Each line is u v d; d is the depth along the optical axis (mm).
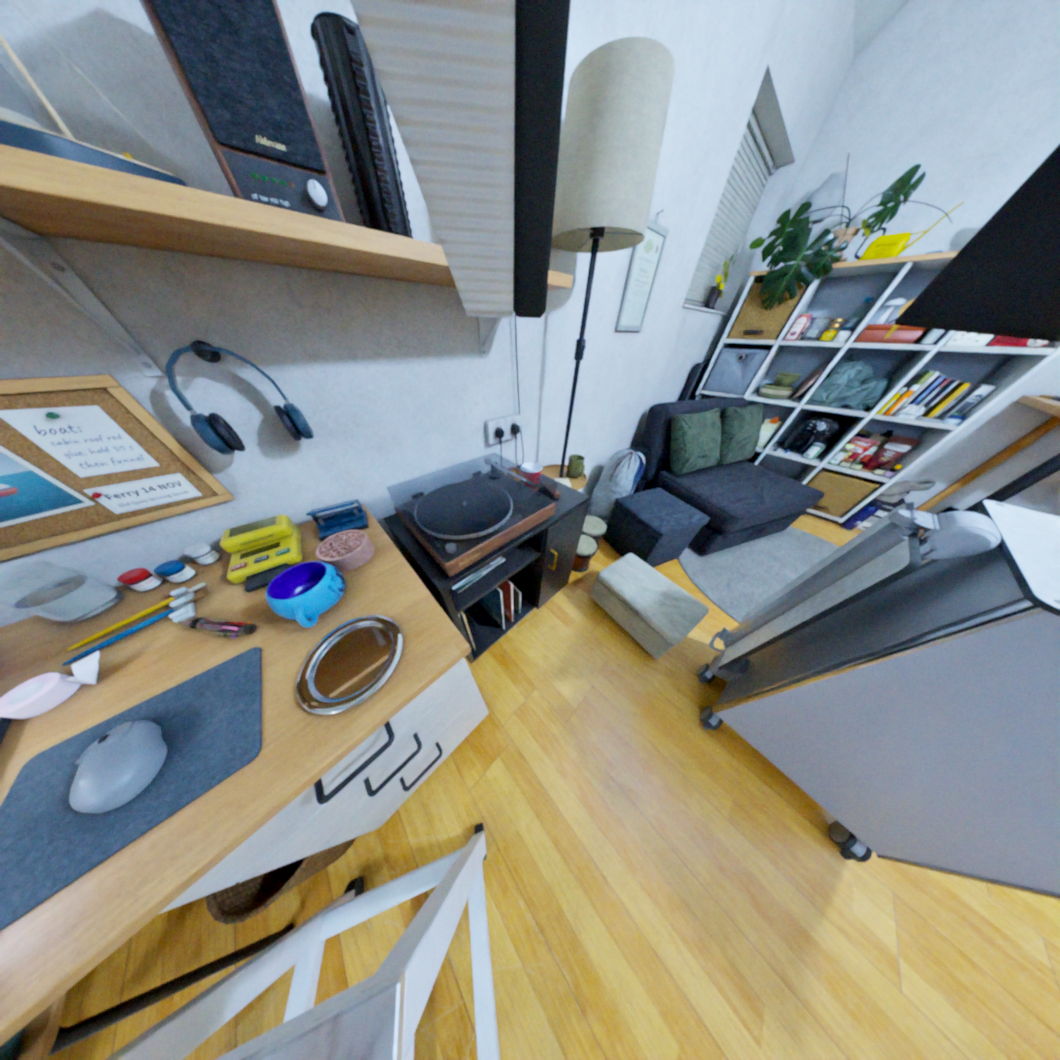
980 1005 525
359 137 343
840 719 557
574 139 510
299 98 263
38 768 270
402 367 612
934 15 1127
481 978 440
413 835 688
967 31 1099
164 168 318
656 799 750
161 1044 263
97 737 291
